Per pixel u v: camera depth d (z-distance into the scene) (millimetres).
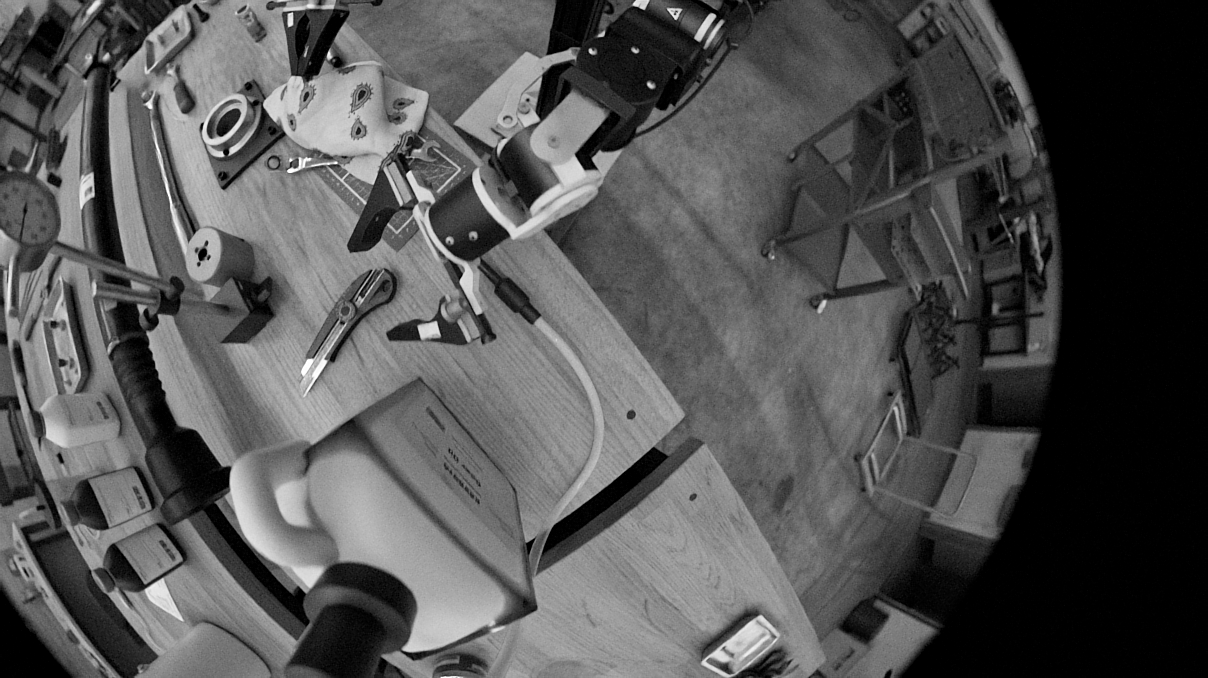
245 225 395
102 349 320
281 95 382
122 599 220
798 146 1242
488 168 266
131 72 464
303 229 393
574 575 329
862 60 1529
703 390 1175
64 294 305
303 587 321
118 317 261
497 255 387
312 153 405
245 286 346
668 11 230
